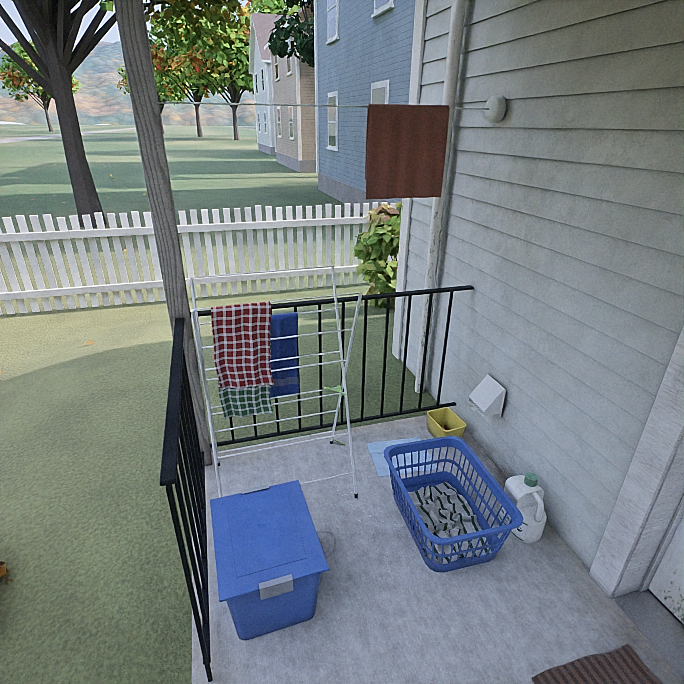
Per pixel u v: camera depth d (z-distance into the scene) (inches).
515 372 86.47
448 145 96.02
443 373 114.79
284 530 65.18
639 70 55.63
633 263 59.52
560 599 68.98
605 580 69.61
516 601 68.62
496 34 80.14
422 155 80.01
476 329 97.53
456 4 85.07
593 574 71.89
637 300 59.61
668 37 51.70
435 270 108.40
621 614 66.94
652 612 67.05
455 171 98.04
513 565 74.24
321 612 66.82
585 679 58.82
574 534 76.02
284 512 68.20
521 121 76.57
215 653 61.53
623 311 62.10
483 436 99.92
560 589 70.46
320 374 95.21
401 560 74.91
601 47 60.19
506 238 84.50
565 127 67.54
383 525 81.41
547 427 79.46
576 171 66.90
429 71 104.03
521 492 76.66
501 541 71.73
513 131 79.19
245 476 92.40
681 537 63.92
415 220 120.41
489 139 85.71
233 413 75.53
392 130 76.62
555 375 76.14
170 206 71.59
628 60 56.99
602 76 60.68
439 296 112.13
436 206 101.59
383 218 186.80
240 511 68.30
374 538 78.84
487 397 91.23
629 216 59.40
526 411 84.50
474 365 100.15
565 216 69.71
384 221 187.74
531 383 82.36
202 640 54.48
